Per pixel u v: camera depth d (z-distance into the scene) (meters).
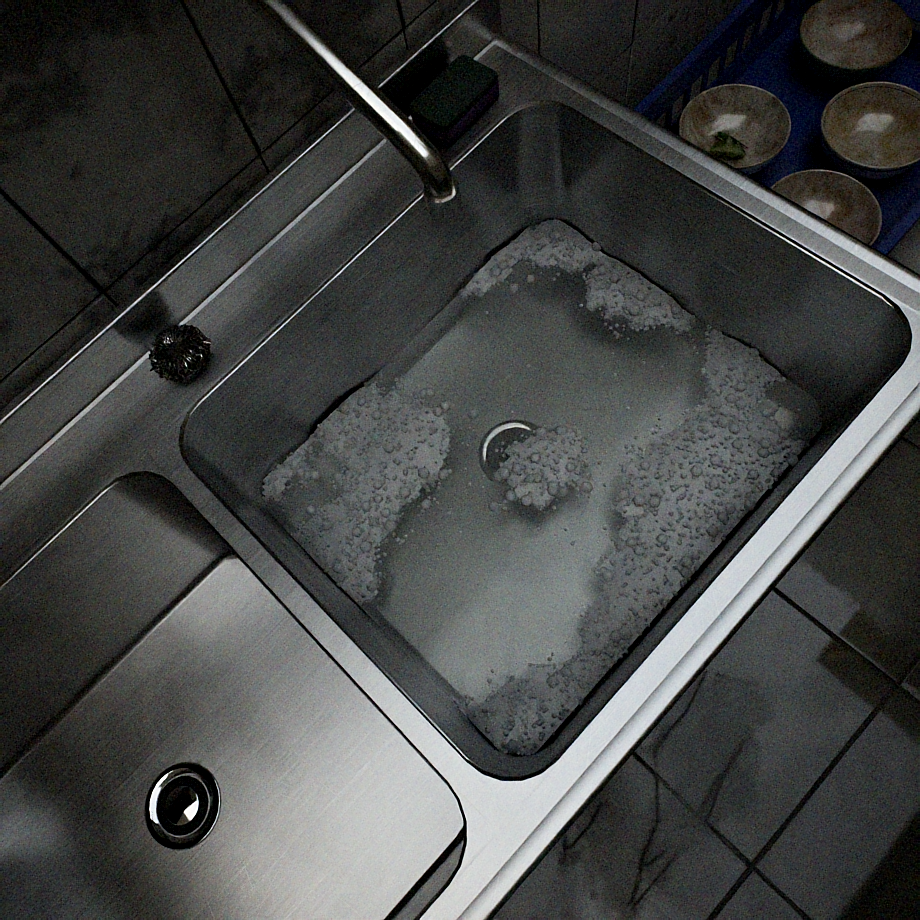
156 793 0.844
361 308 0.819
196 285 0.741
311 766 0.831
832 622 1.334
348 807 0.811
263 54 0.649
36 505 0.709
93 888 0.820
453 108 0.767
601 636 0.763
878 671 1.298
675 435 0.828
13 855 0.844
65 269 0.643
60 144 0.570
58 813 0.853
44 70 0.528
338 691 0.856
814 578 1.364
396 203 0.772
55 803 0.858
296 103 0.710
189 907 0.799
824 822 1.230
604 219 0.878
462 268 0.918
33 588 0.718
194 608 0.916
